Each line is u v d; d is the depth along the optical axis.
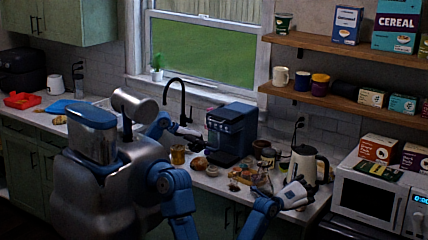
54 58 3.915
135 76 3.467
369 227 2.308
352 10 2.343
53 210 2.005
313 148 2.468
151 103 1.954
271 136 2.977
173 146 2.748
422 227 2.162
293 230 2.331
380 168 2.273
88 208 1.846
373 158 2.370
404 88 2.460
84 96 3.714
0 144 3.718
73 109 1.882
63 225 1.974
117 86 3.604
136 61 3.452
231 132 2.613
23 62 3.590
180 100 3.315
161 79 3.375
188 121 3.190
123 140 2.048
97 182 1.811
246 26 2.947
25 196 3.624
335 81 2.549
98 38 3.307
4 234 3.564
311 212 2.320
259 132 3.018
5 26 3.617
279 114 2.900
